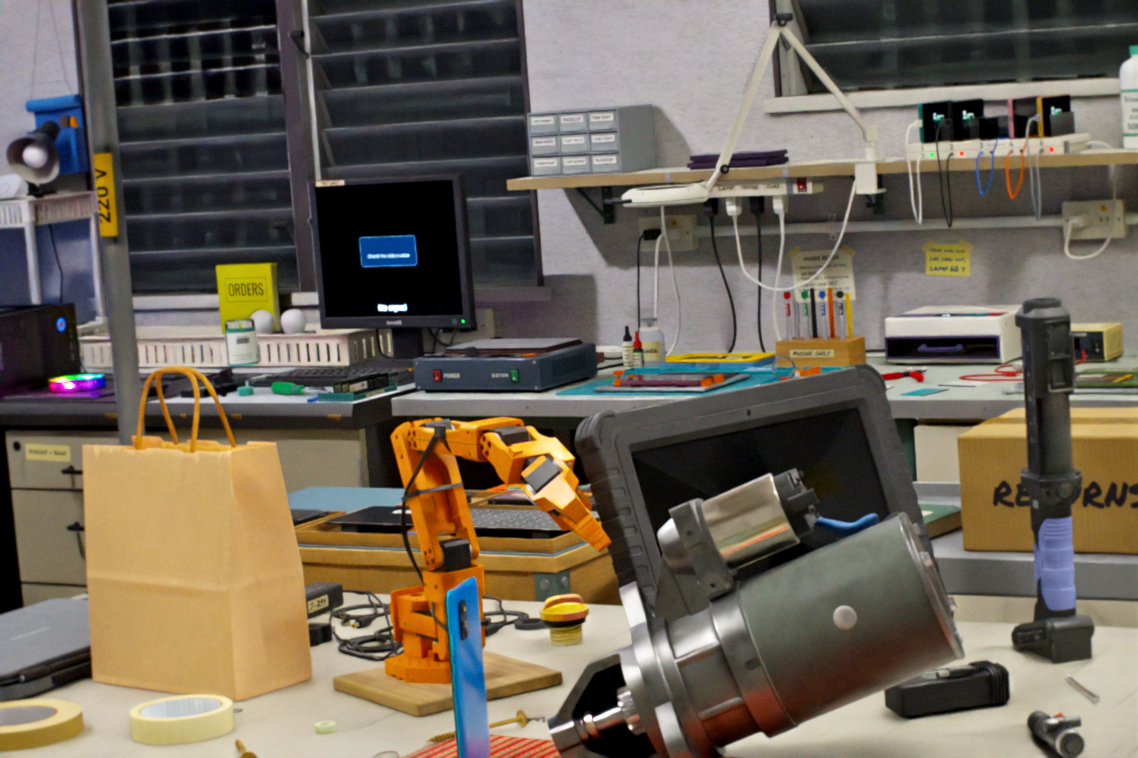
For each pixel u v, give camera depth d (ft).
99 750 8.031
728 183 16.412
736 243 17.123
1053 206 15.994
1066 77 16.288
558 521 7.859
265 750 7.900
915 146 15.747
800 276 16.916
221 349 19.183
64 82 19.785
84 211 19.541
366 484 16.059
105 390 17.497
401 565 10.180
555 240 17.807
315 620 9.764
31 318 17.965
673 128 17.233
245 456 8.671
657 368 16.317
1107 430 9.278
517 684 8.376
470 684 7.429
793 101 16.720
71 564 17.346
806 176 16.085
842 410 8.688
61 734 8.166
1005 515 9.388
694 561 7.147
